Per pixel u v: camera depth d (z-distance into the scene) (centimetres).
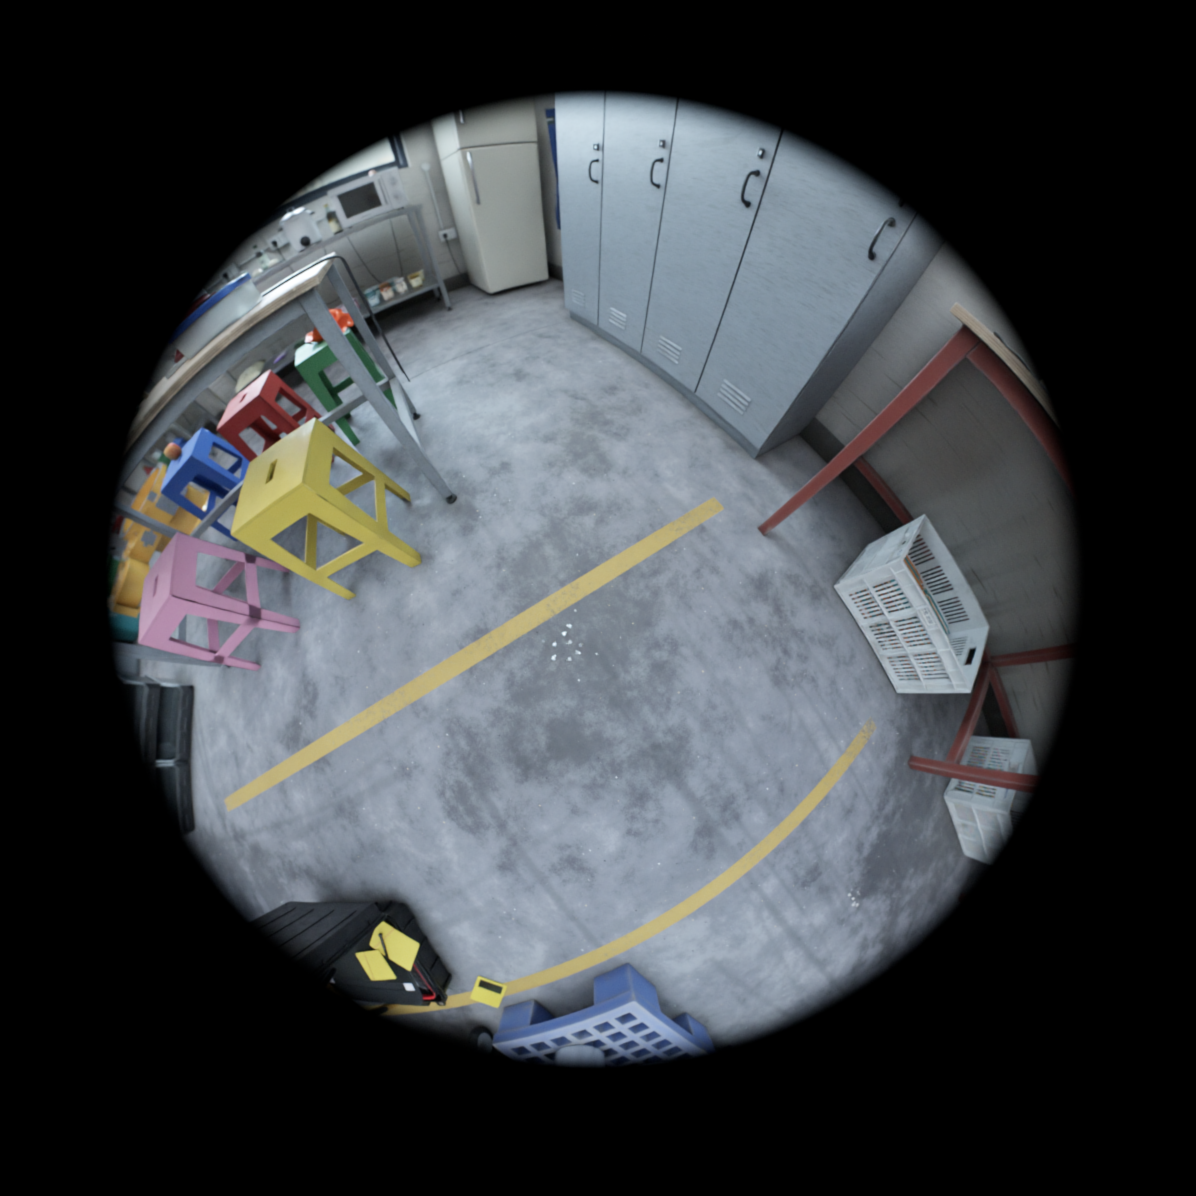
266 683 64.4
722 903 49.3
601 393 110.8
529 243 131.0
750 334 66.5
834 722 67.4
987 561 53.7
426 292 159.7
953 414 47.1
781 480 97.8
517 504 89.6
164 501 59.3
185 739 47.0
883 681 71.3
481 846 55.1
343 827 52.0
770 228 37.9
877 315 43.0
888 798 56.8
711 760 64.9
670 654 74.7
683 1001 34.9
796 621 78.5
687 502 91.7
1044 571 33.4
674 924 47.4
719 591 81.3
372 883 46.4
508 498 90.4
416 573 80.6
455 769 62.2
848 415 82.7
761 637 76.7
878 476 80.4
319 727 62.1
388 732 64.1
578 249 91.9
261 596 75.1
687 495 92.8
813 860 52.1
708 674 73.0
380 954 29.5
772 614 79.2
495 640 74.7
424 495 90.7
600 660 73.8
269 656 67.8
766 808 59.5
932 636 52.3
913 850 47.4
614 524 87.9
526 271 150.5
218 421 110.7
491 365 119.3
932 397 50.7
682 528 88.2
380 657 71.3
